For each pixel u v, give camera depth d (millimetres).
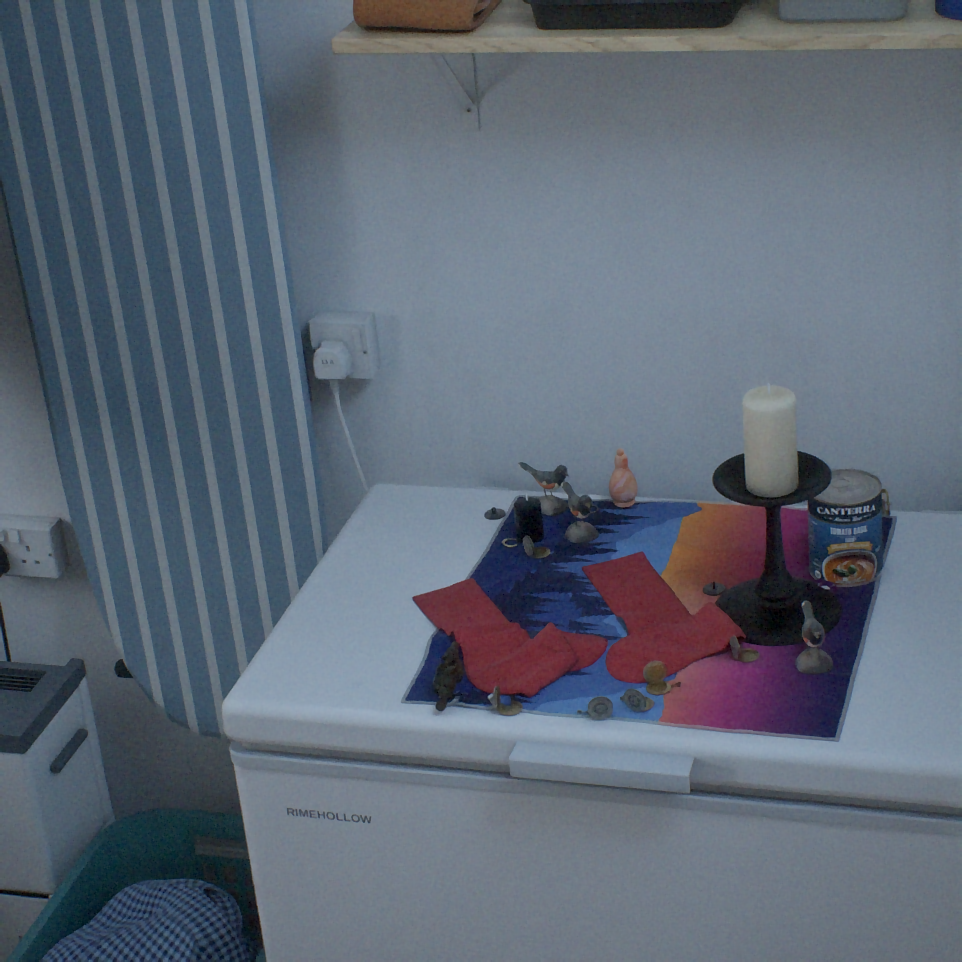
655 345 2987
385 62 2911
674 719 2471
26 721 3247
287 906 2708
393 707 2547
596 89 2846
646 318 2973
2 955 3430
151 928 3109
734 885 2504
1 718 3261
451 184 2963
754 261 2893
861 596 2665
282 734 2583
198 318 3067
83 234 3056
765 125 2805
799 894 2484
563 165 2906
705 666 2551
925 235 2813
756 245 2882
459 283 3027
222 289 3034
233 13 2839
